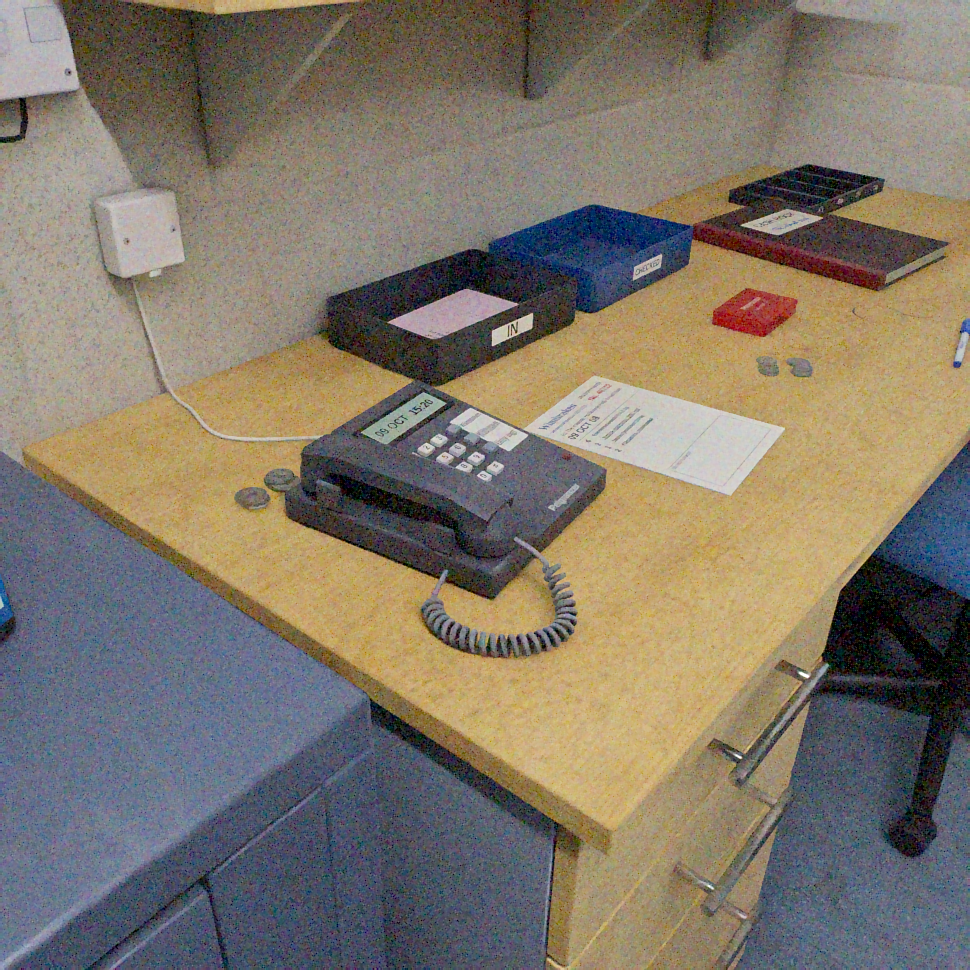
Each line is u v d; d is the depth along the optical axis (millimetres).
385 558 750
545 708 616
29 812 455
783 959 1253
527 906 645
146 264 887
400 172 1142
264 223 1016
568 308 1138
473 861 667
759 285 1288
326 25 766
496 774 591
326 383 1012
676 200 1636
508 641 657
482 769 599
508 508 705
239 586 717
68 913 412
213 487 834
